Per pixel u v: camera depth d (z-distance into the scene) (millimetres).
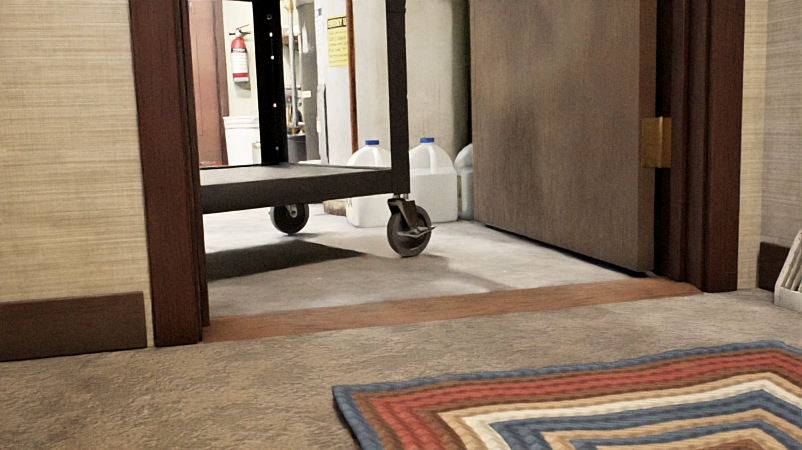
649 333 1042
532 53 1716
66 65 990
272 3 2006
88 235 1023
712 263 1248
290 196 1458
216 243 1974
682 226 1292
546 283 1374
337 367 942
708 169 1233
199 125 5511
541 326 1095
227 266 1645
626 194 1386
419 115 2351
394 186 1617
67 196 1010
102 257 1031
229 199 1377
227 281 1486
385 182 1604
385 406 786
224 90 5402
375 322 1134
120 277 1040
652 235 1370
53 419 803
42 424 791
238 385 889
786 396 786
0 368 984
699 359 901
